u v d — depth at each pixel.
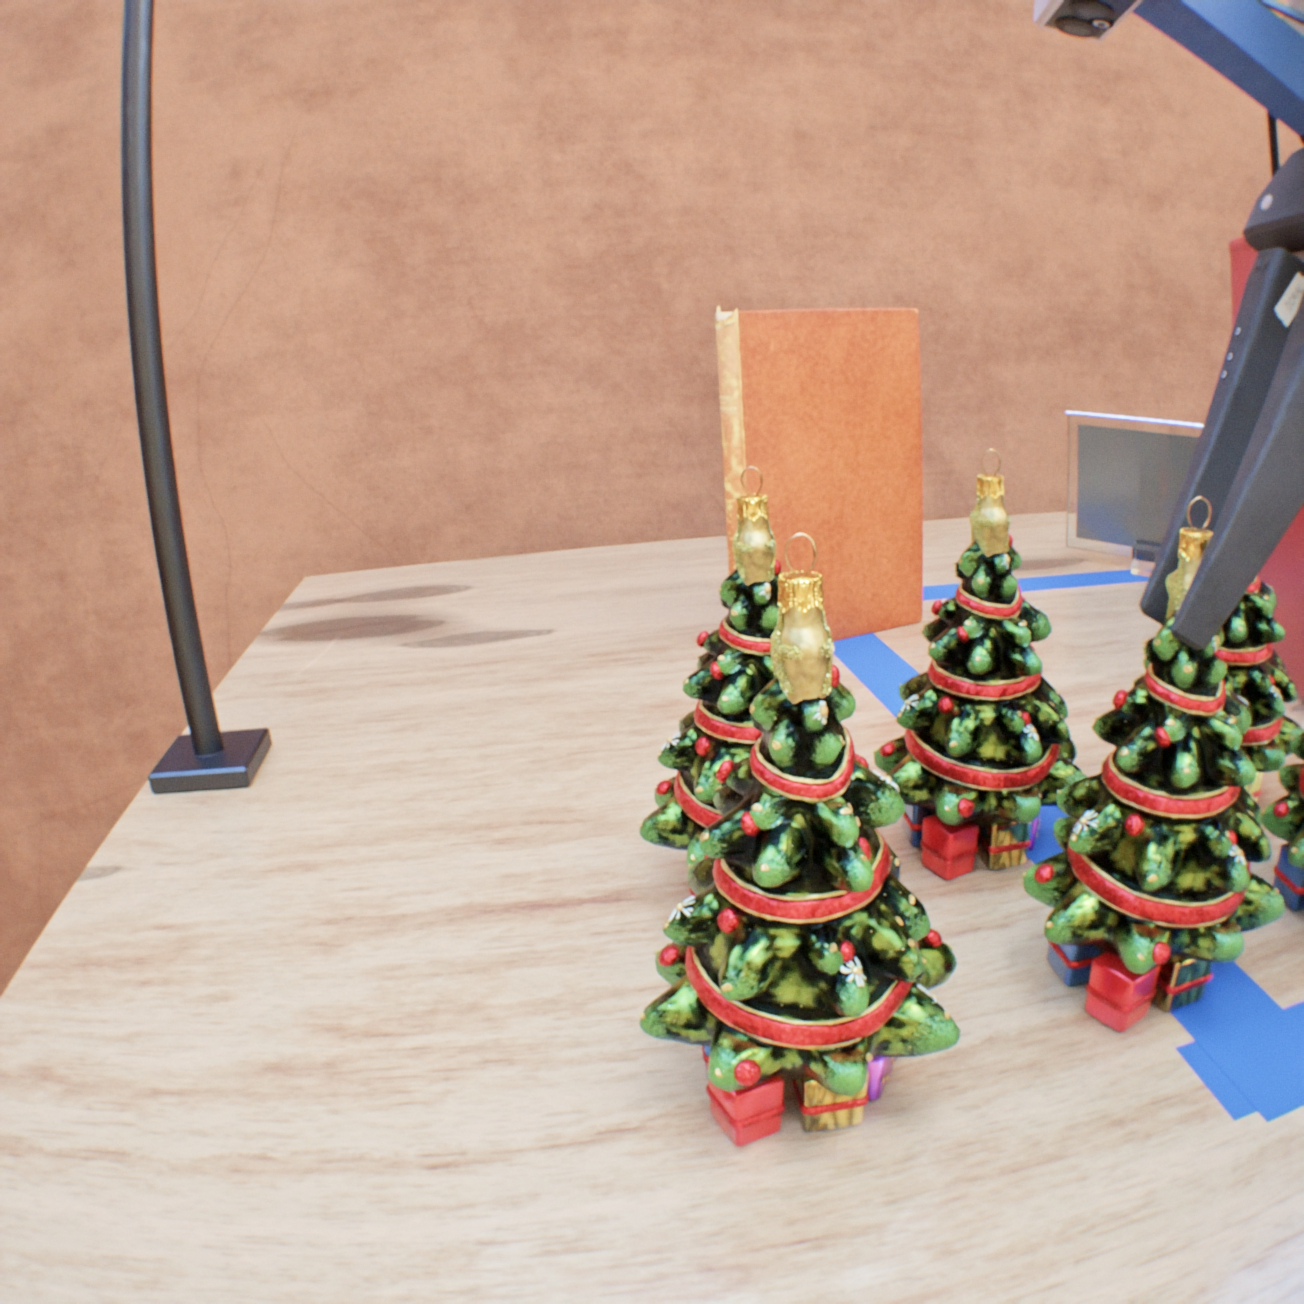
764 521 0.347
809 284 1.172
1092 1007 0.293
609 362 1.168
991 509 0.367
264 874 0.420
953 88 1.118
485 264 1.113
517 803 0.481
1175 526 0.282
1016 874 0.386
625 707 0.593
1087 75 1.129
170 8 0.949
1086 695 0.559
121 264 1.040
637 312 1.155
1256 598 0.381
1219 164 1.187
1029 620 0.375
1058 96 1.135
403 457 1.165
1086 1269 0.198
